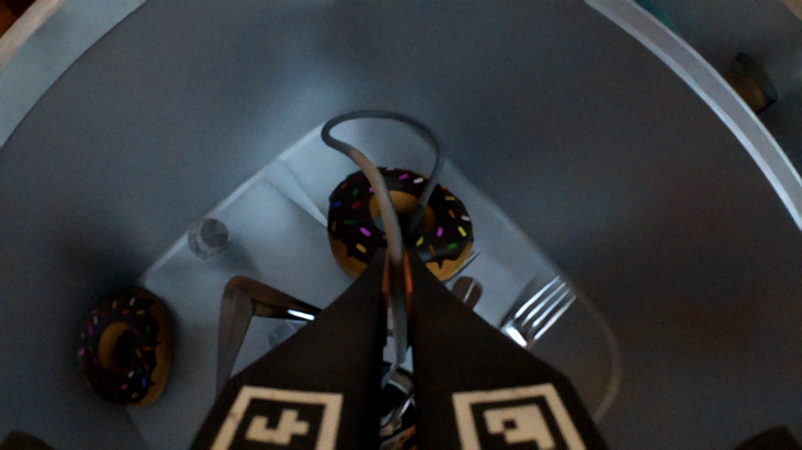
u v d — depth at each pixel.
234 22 0.169
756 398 0.083
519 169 0.212
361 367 0.056
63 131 0.128
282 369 0.054
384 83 0.264
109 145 0.159
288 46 0.211
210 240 0.227
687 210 0.119
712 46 0.280
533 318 0.232
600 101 0.130
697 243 0.122
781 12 0.159
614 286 0.198
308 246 0.259
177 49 0.155
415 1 0.179
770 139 0.079
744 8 0.203
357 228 0.199
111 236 0.201
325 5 0.198
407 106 0.272
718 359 0.120
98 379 0.178
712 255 0.116
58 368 0.165
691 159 0.105
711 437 0.097
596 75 0.123
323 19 0.208
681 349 0.153
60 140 0.129
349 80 0.266
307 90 0.255
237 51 0.186
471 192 0.269
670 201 0.126
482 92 0.192
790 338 0.074
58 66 0.102
